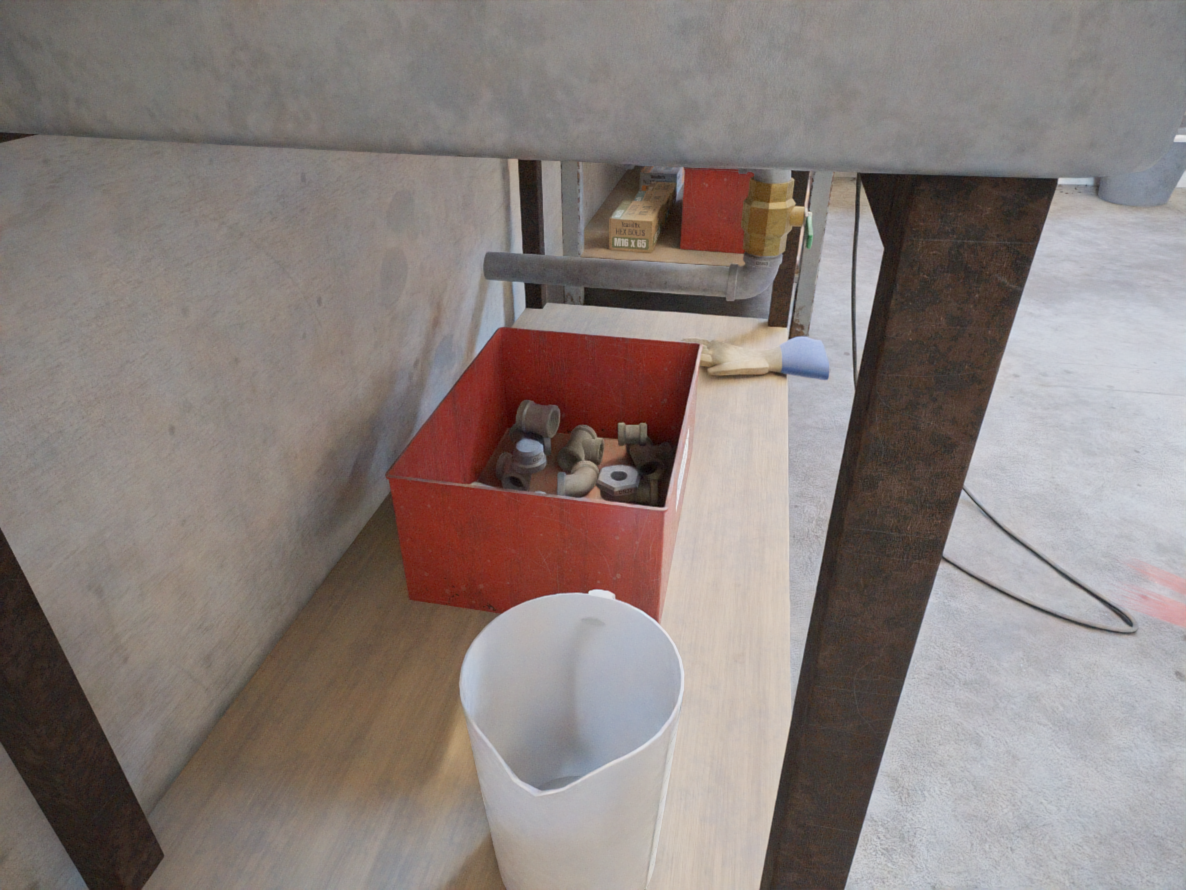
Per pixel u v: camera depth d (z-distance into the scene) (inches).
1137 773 33.25
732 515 37.06
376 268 37.22
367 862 23.05
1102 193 107.97
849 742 13.00
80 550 21.97
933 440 9.88
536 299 58.69
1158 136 7.20
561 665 22.89
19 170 19.06
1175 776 33.15
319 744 26.46
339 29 8.07
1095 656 38.65
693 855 23.14
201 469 26.49
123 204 22.17
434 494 28.97
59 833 20.91
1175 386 62.28
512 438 41.47
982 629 40.15
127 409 23.06
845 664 12.13
